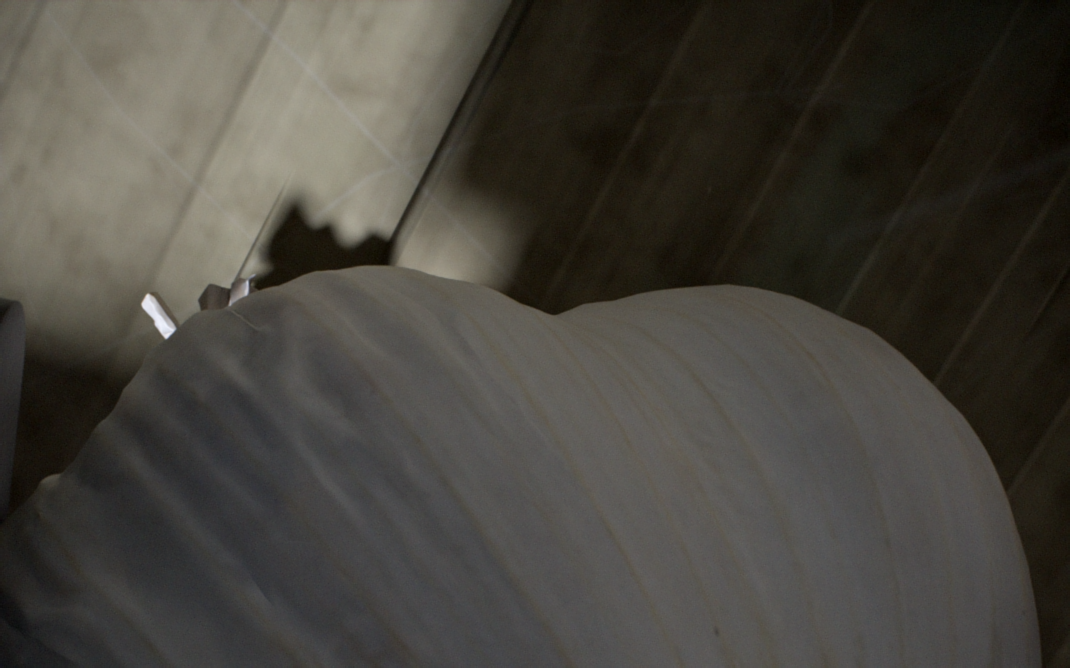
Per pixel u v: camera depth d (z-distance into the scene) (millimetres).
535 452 85
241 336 90
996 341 116
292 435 85
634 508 85
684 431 90
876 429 92
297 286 93
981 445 98
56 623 86
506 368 87
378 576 82
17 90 121
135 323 124
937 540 90
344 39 117
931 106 113
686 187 116
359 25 117
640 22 114
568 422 86
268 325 90
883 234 115
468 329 88
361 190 120
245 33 118
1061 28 111
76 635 85
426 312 89
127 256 123
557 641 81
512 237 119
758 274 117
